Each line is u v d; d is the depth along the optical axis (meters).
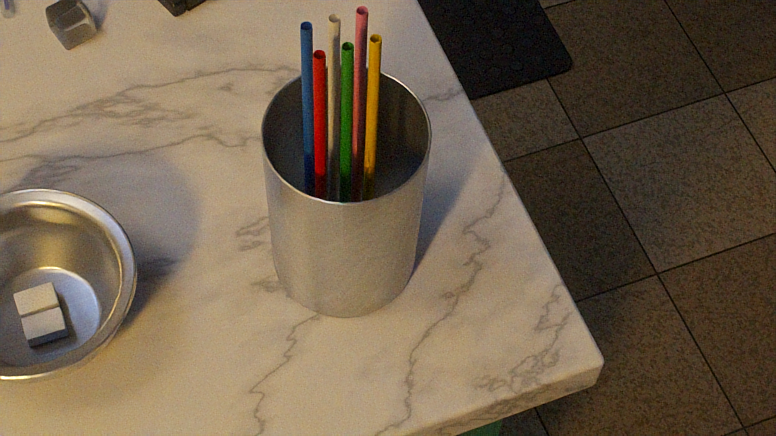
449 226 0.808
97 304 0.769
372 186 0.714
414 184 0.677
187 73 0.863
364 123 0.748
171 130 0.838
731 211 1.918
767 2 2.133
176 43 0.875
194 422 0.735
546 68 2.030
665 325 1.816
